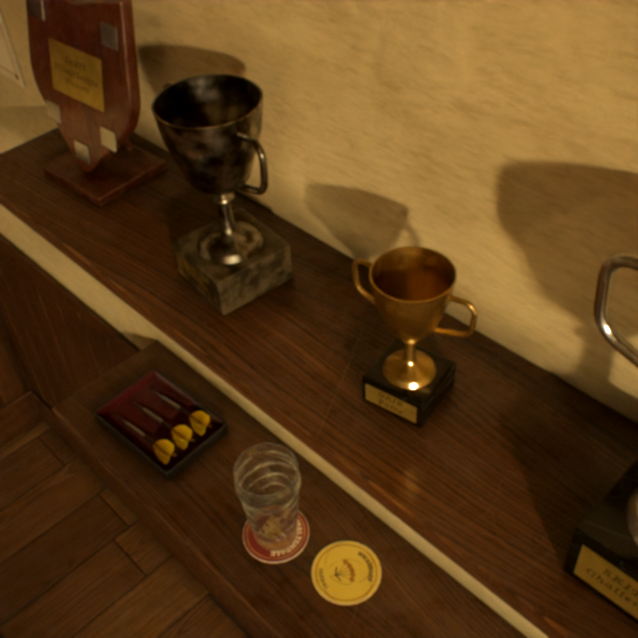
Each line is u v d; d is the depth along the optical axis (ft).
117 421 4.314
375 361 2.469
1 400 8.233
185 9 2.799
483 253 2.340
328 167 2.670
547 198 2.060
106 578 7.282
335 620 3.447
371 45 2.234
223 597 6.833
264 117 2.790
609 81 1.763
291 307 2.670
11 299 6.998
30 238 5.608
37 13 3.055
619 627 1.823
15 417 8.408
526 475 2.134
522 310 2.345
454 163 2.237
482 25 1.930
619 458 2.156
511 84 1.958
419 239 2.519
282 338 2.566
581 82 1.815
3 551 7.549
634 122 1.771
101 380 4.559
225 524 3.825
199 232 2.756
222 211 2.591
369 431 2.273
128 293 2.774
